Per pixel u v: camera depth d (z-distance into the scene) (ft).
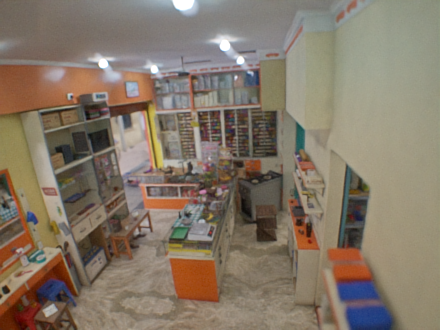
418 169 2.930
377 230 4.169
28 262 9.019
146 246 14.753
